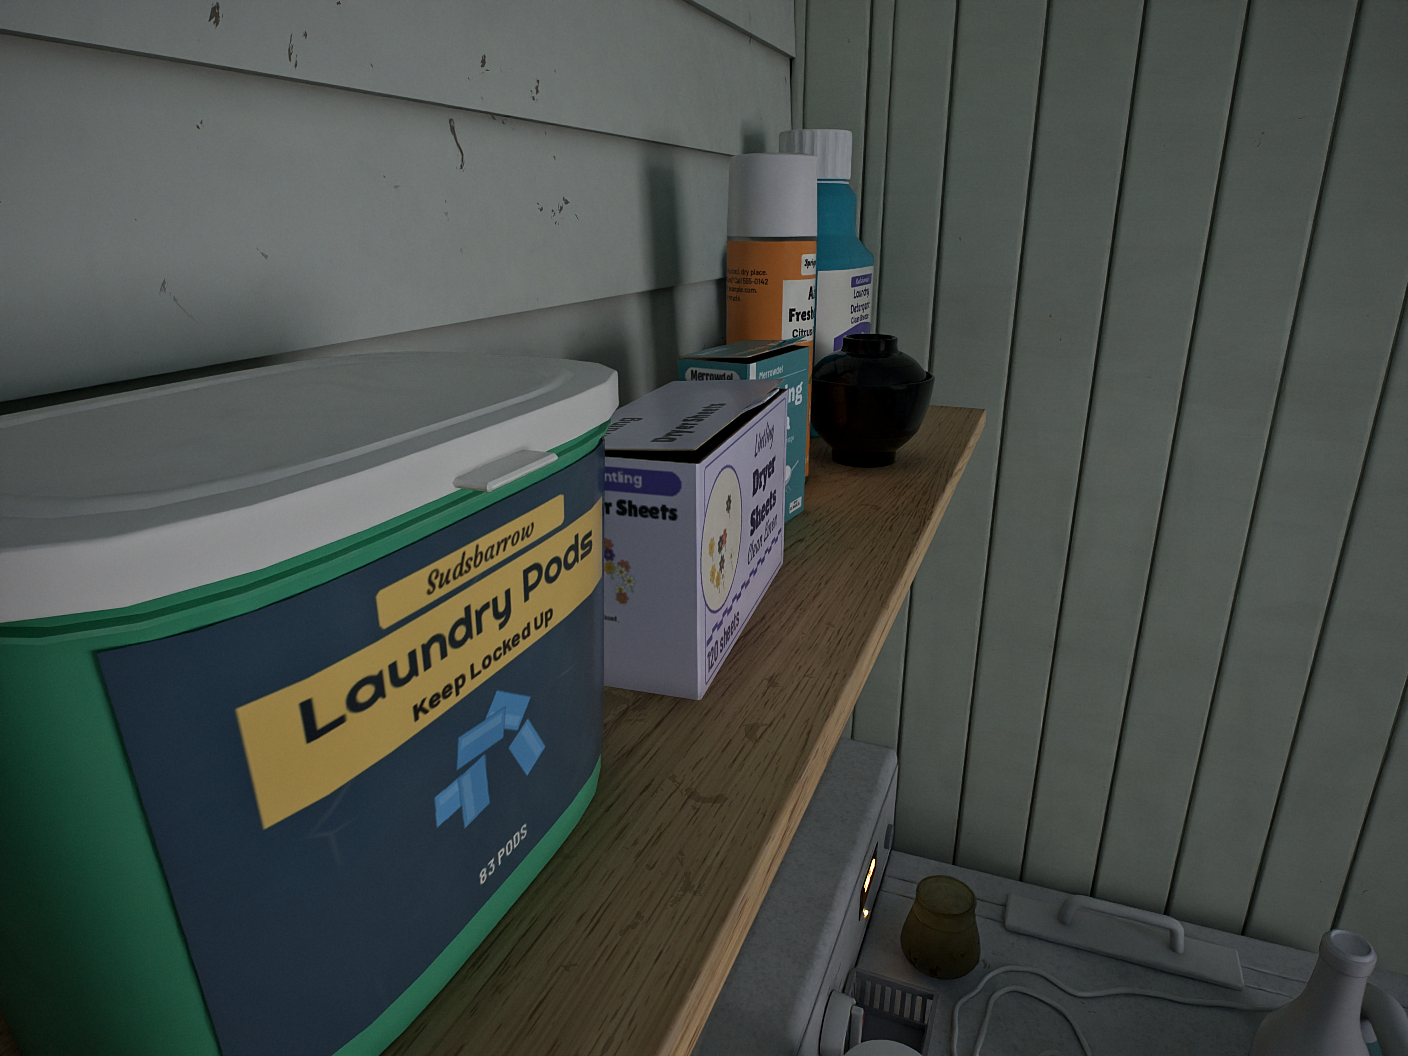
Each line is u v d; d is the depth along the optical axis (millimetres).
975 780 1149
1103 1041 885
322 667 178
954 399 1007
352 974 203
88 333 300
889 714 1165
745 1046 704
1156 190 869
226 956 178
